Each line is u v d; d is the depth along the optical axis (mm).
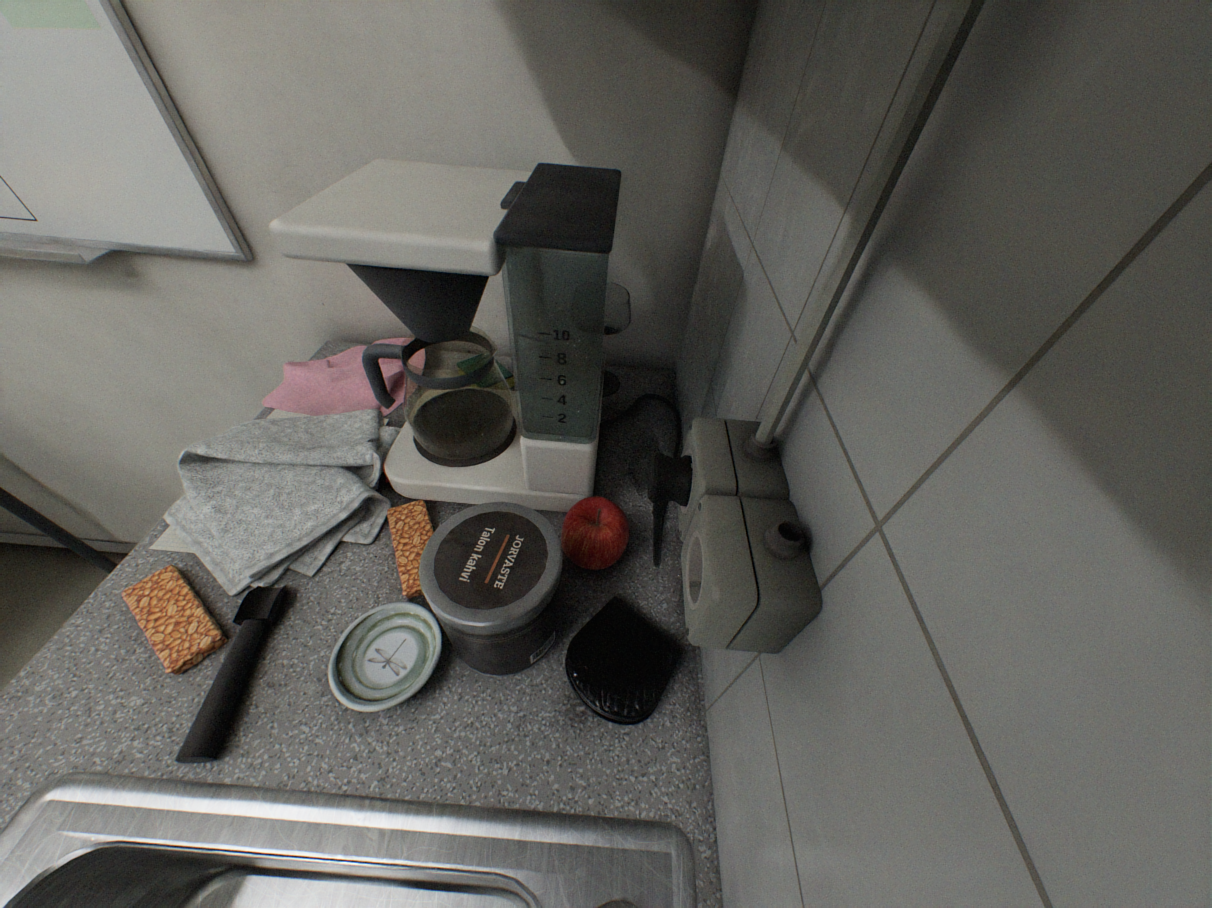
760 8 422
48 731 357
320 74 508
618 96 505
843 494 204
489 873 315
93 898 335
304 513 478
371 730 371
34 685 378
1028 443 117
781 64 346
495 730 377
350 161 571
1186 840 81
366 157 566
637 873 319
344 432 563
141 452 1046
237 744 359
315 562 469
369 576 466
